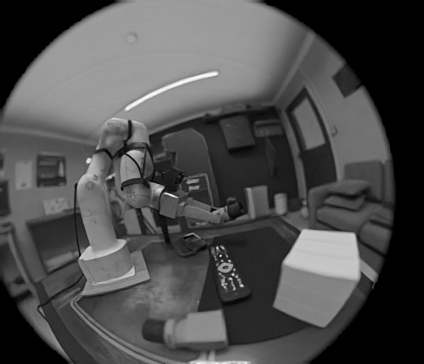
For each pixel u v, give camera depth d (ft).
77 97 2.531
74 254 3.502
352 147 1.335
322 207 2.243
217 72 3.411
